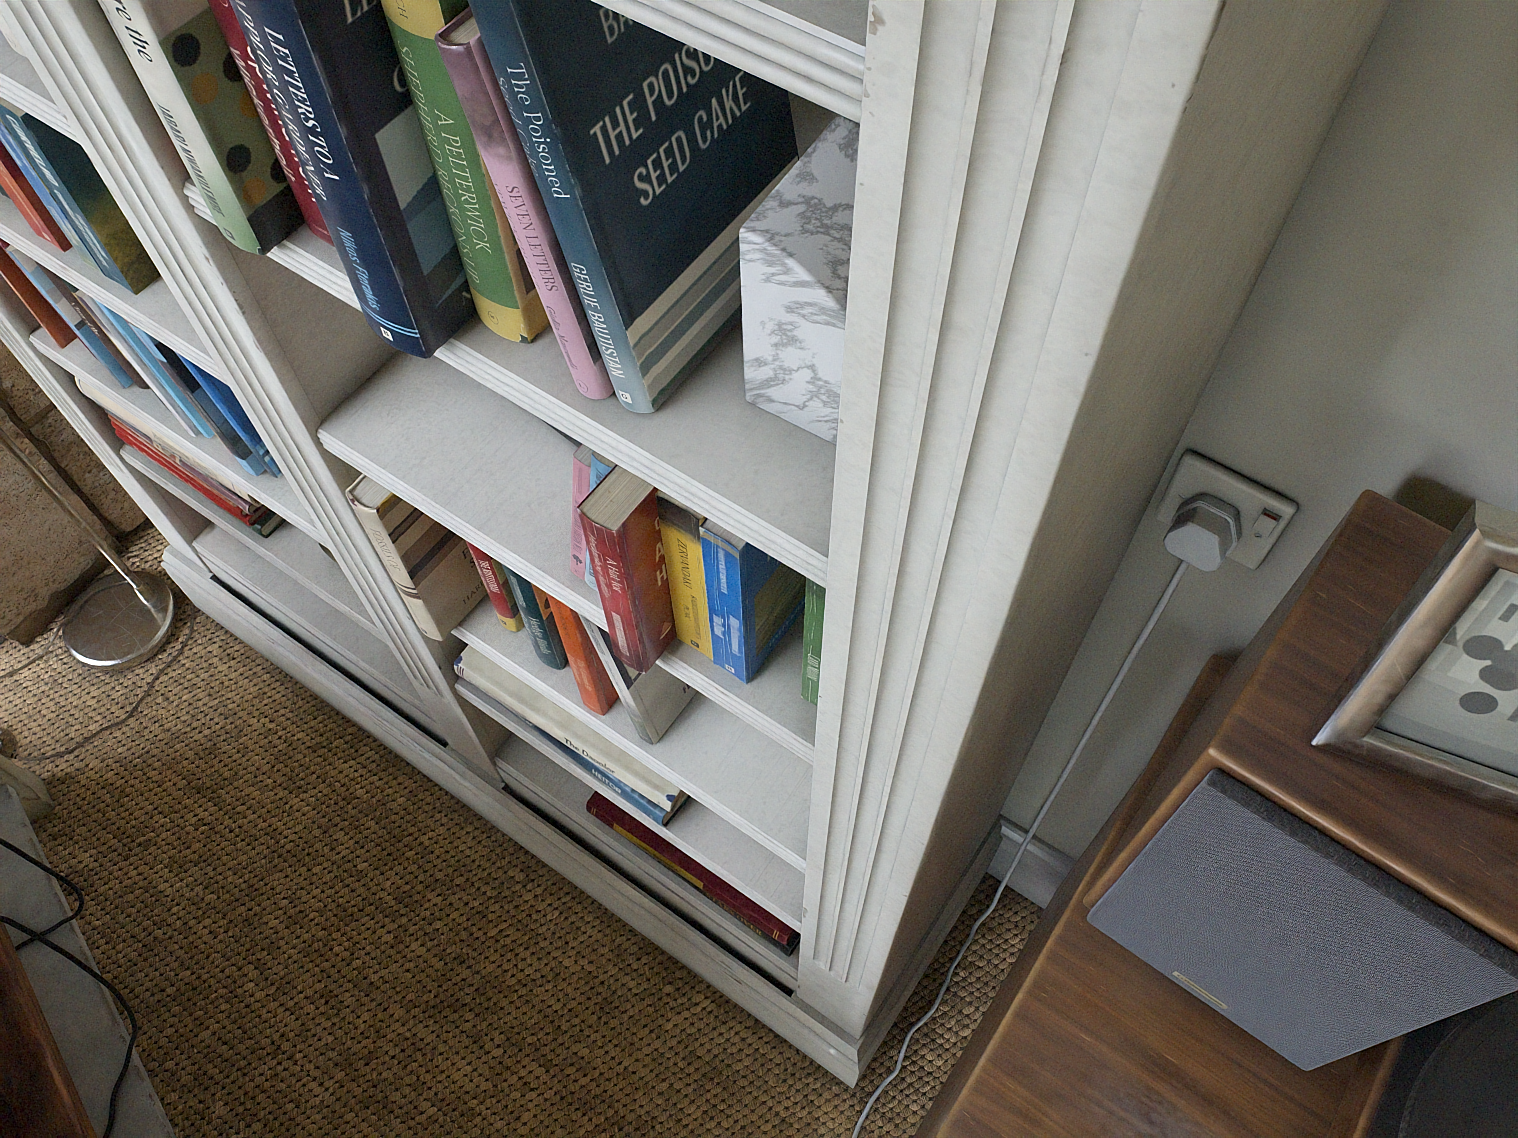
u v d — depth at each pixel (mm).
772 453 637
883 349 436
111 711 1869
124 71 674
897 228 386
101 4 584
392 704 1707
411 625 1237
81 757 1832
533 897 1720
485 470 935
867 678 668
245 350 896
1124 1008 875
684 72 559
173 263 851
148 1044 1627
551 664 1130
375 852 1754
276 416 966
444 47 493
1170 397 650
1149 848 746
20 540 1809
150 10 576
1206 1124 837
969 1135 835
